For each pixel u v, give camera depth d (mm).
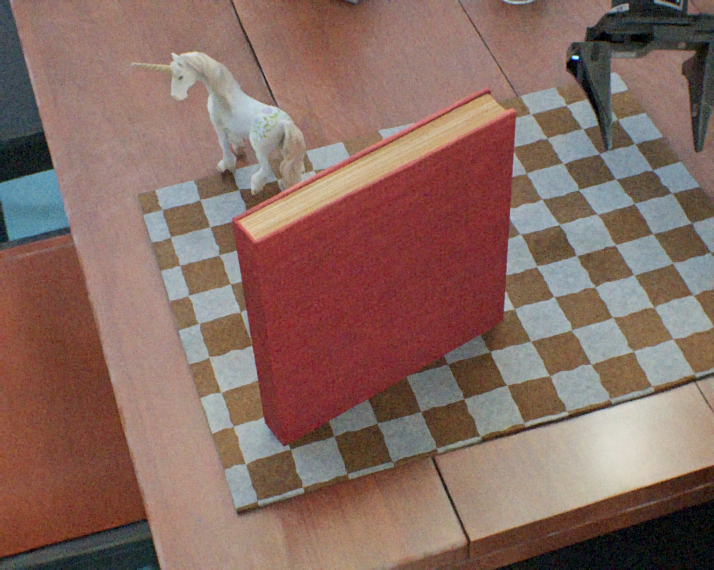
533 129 1139
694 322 999
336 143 1138
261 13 1260
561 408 955
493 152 862
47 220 2138
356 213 821
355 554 891
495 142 857
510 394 962
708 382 968
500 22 1237
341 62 1210
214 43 1234
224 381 982
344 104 1174
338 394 939
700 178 1099
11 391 1347
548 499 911
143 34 1247
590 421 951
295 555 892
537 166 1110
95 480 1269
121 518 1246
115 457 1289
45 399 1339
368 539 897
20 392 1345
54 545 1237
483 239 920
